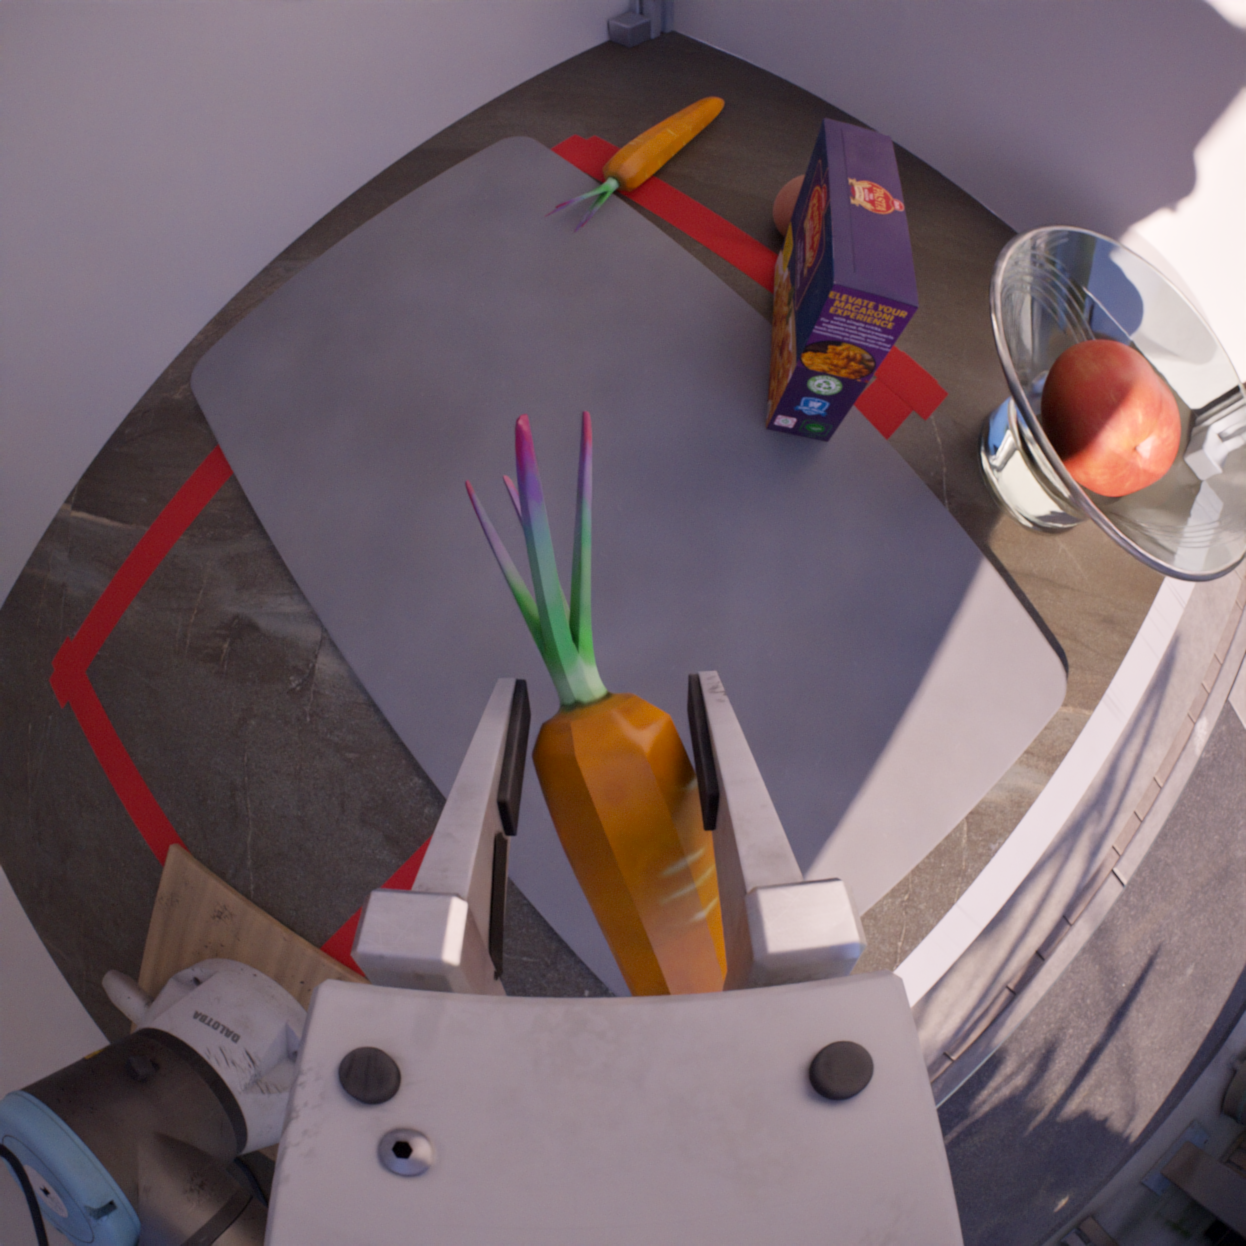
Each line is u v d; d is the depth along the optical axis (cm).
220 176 29.3
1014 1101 100.9
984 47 25.1
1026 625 32.8
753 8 34.8
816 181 25.7
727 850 9.3
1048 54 21.9
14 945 28.6
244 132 27.8
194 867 31.8
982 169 35.1
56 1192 9.6
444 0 28.7
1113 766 112.0
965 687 32.5
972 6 22.6
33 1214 8.1
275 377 36.8
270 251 38.3
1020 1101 100.8
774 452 34.7
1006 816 31.7
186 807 33.3
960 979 107.1
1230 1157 81.0
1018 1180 95.9
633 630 33.6
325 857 32.7
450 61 34.5
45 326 25.9
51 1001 28.2
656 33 41.4
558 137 39.8
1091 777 32.0
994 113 29.7
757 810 9.1
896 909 31.2
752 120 39.6
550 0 34.1
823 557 33.8
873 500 34.2
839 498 34.2
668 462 34.8
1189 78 14.9
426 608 34.1
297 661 34.4
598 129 39.8
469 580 34.2
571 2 35.5
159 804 33.3
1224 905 104.1
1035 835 31.7
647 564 34.0
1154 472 24.2
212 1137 18.8
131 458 37.1
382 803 33.1
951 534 33.8
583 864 11.5
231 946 31.0
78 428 34.1
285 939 31.0
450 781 32.7
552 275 37.0
